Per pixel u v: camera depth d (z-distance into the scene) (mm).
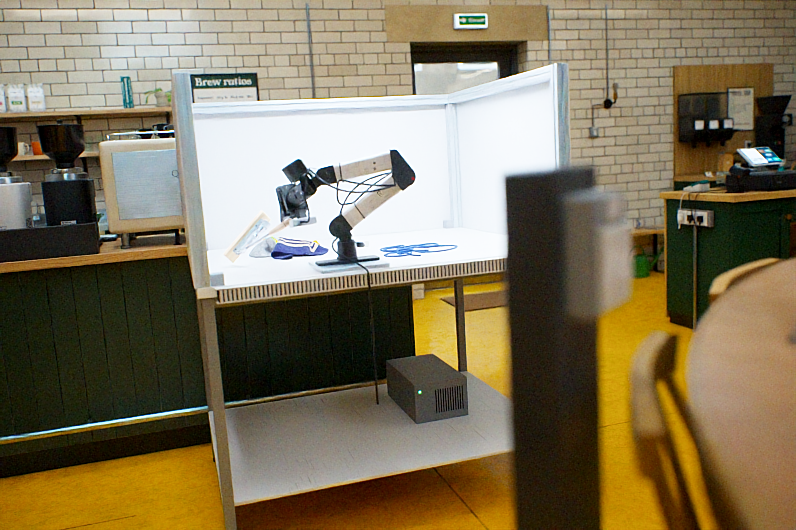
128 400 3107
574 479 764
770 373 721
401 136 3149
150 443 3174
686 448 2884
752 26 6931
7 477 3014
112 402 3089
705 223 4403
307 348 3316
